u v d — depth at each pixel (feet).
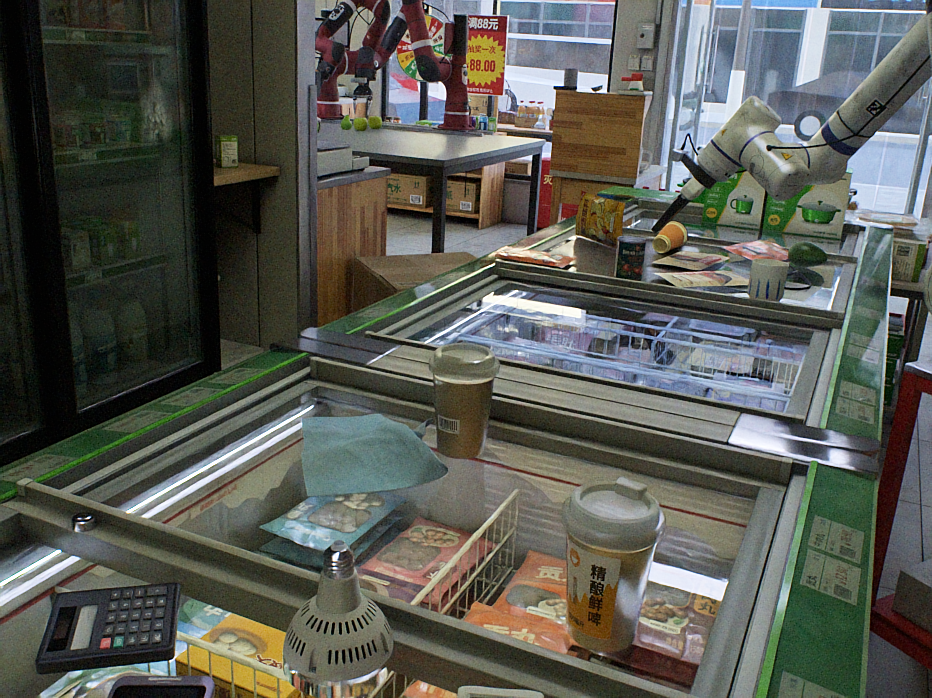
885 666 7.021
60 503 3.312
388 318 5.840
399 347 5.247
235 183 10.179
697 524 4.311
